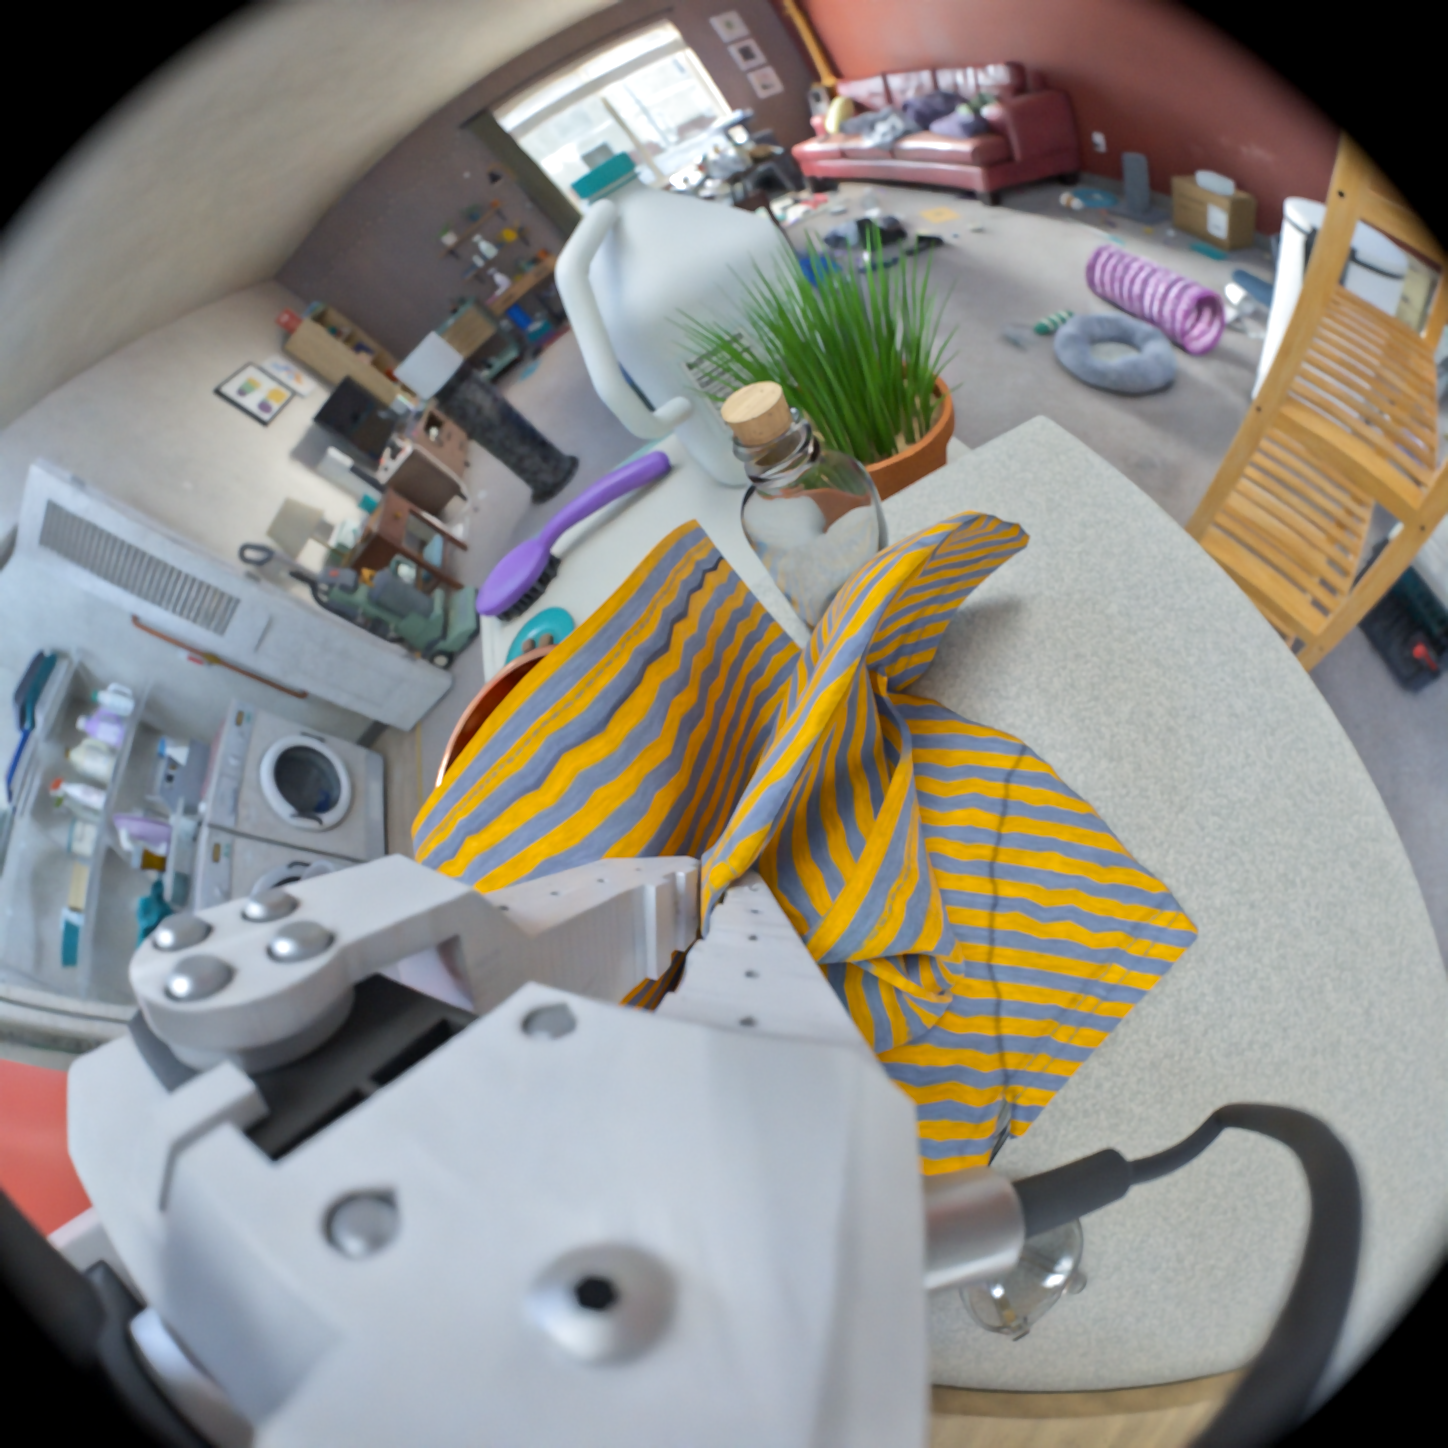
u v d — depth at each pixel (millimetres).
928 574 130
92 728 1074
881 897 87
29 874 747
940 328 1383
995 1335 78
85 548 719
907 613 147
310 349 2125
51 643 910
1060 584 147
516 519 2290
